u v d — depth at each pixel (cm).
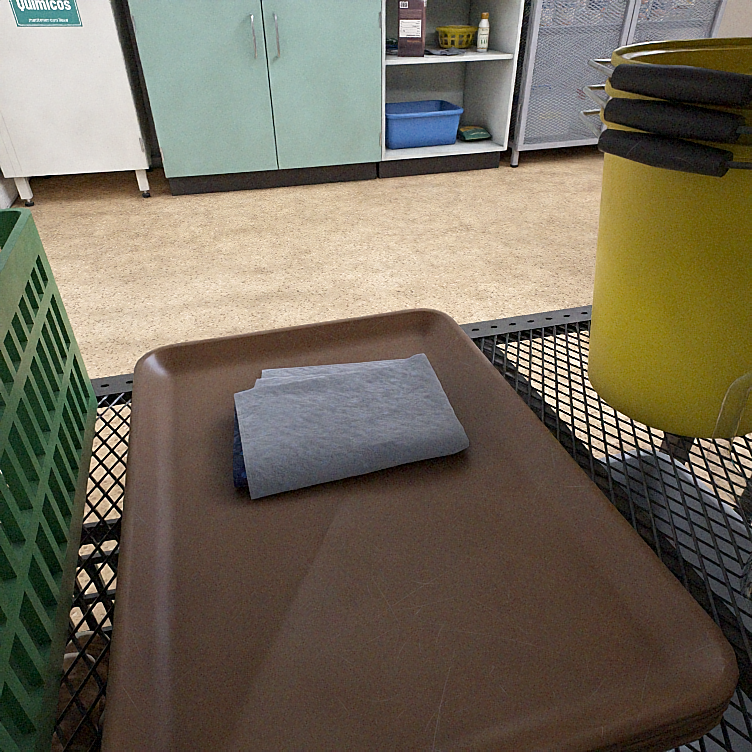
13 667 37.1
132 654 32.9
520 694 32.6
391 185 256.0
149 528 41.1
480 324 73.9
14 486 36.1
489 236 204.9
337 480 46.3
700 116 37.5
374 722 31.4
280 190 251.0
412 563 39.7
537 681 33.2
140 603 35.8
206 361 59.7
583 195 241.4
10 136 216.0
